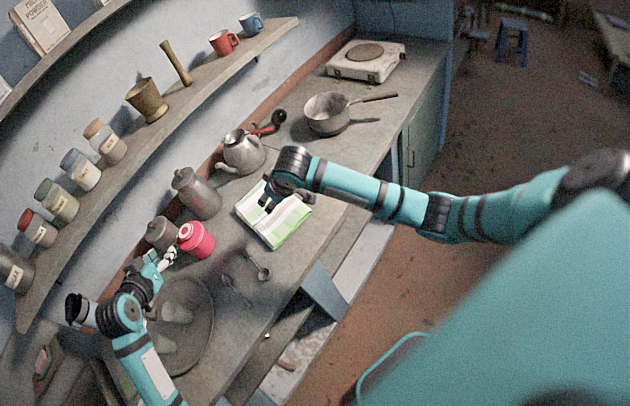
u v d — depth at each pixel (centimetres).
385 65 102.4
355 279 145.2
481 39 192.4
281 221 80.9
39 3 30.1
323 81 119.8
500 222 29.1
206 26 77.1
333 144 94.5
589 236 9.6
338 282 147.0
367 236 157.3
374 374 100.6
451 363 9.2
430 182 173.5
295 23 80.8
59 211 49.4
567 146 154.4
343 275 148.4
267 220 82.5
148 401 33.1
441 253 146.2
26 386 51.9
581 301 8.4
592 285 8.5
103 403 78.1
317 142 97.3
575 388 6.6
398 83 104.9
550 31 240.3
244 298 71.2
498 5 285.5
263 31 79.4
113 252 78.9
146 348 36.4
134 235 84.3
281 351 97.2
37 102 45.3
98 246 73.6
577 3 210.4
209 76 69.8
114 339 34.4
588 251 9.3
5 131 40.1
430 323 127.4
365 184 48.4
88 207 53.2
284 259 75.1
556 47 219.8
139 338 35.7
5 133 40.2
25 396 51.2
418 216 47.6
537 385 7.5
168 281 80.1
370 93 105.6
